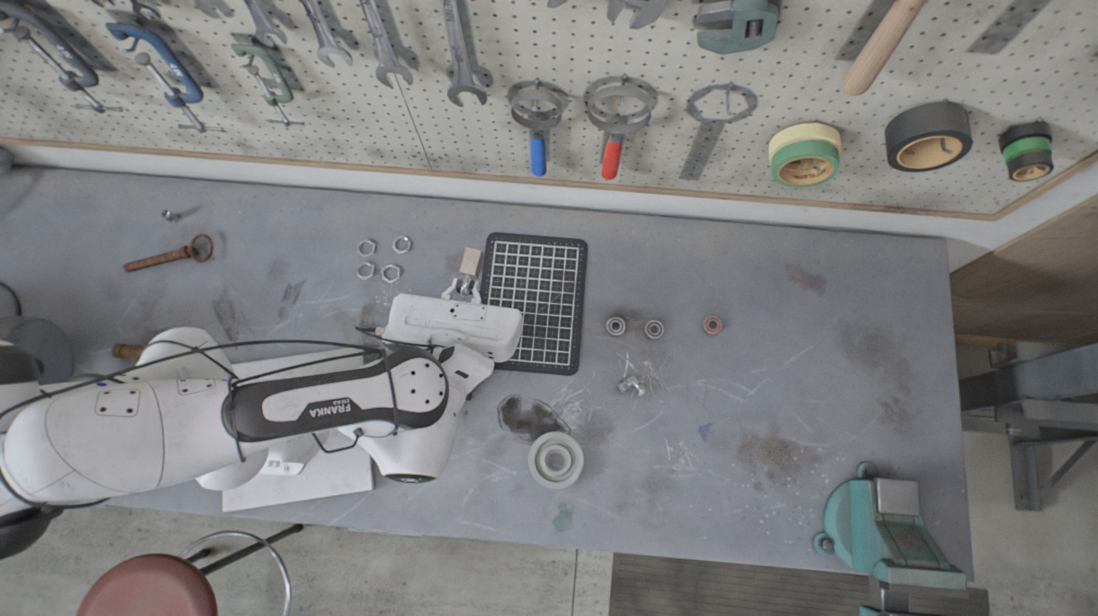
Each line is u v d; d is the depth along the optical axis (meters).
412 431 0.838
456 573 2.038
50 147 1.355
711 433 1.272
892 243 1.382
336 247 1.377
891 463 1.257
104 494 0.598
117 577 1.459
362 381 0.716
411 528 1.223
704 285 1.355
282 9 0.842
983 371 2.216
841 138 1.022
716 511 1.232
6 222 1.392
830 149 0.974
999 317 1.889
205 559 2.048
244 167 1.370
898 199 1.203
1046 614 2.007
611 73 0.913
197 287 1.352
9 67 1.027
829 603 2.011
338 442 1.248
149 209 1.401
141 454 0.598
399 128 1.110
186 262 1.368
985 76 0.849
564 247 1.375
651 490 1.243
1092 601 2.017
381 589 2.025
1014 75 0.842
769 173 1.151
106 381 0.791
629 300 1.346
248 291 1.350
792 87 0.908
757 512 1.232
